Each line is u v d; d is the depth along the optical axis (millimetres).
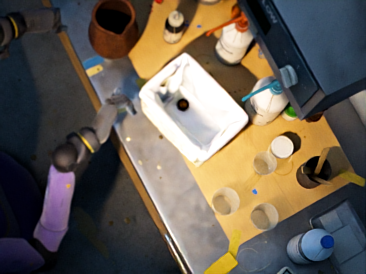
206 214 1653
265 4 980
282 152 1684
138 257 2459
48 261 1555
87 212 2414
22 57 2379
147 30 1644
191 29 1680
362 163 1794
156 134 1631
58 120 2406
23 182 2187
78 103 2435
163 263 2486
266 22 1011
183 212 1635
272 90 1528
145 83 1632
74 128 2423
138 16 1640
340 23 940
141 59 1633
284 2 954
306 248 1540
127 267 2443
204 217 1651
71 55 2233
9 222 1954
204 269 1639
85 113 2440
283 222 1712
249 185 1693
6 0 2372
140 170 1611
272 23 995
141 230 2471
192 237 1637
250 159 1699
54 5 1574
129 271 2444
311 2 938
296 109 1099
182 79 1566
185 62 1528
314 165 1747
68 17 1583
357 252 1760
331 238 1492
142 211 2479
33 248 1513
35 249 1539
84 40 1592
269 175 1711
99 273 2409
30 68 2386
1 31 1327
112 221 2440
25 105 2370
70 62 2436
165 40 1647
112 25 1604
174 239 1623
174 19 1547
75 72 2440
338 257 1743
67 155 1420
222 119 1636
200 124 1650
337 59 959
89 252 2404
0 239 1427
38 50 2400
